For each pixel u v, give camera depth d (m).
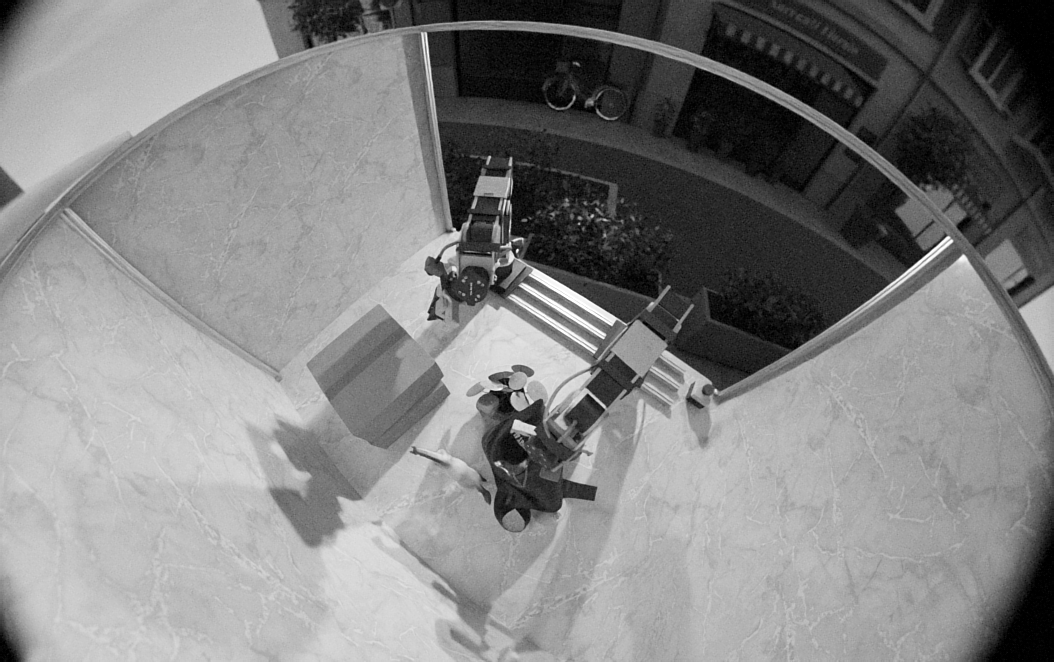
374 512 0.616
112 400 0.156
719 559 0.368
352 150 0.630
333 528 0.411
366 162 0.690
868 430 0.225
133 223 0.272
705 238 2.646
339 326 0.921
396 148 0.739
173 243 0.367
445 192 1.018
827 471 0.268
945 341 0.131
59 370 0.095
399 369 0.613
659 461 0.699
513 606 0.507
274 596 0.184
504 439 0.621
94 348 0.157
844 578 0.137
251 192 0.473
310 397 0.779
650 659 0.296
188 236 0.392
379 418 0.574
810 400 0.393
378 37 0.448
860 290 2.455
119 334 0.216
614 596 0.511
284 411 0.665
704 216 2.891
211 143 0.337
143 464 0.156
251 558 0.205
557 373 0.846
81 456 0.086
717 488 0.531
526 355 0.877
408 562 0.503
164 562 0.107
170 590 0.092
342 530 0.429
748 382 0.657
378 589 0.342
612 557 0.568
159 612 0.069
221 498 0.238
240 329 0.620
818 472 0.285
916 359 0.177
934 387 0.134
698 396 0.746
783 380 0.517
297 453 0.543
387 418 0.604
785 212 3.310
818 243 2.949
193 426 0.283
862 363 0.290
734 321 1.534
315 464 0.578
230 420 0.392
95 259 0.208
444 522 0.619
